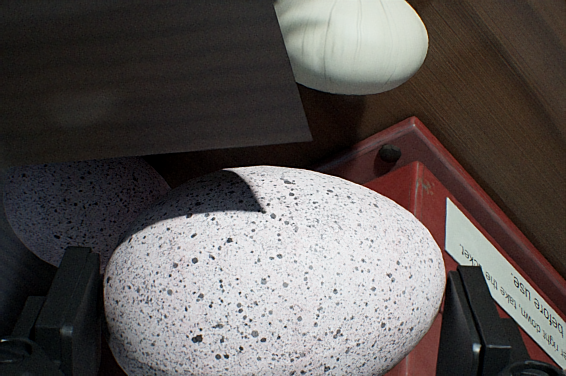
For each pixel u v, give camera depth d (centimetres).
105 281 24.8
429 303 24.7
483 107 46.0
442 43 43.8
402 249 24.2
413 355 40.6
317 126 47.8
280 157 49.4
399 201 46.1
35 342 21.9
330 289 23.2
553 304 53.0
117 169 46.4
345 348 23.6
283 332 23.0
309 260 23.2
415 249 24.5
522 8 42.2
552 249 51.9
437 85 45.4
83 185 45.5
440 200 47.2
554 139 46.9
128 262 24.1
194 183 24.9
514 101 45.6
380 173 48.3
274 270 23.0
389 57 38.4
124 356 24.4
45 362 21.0
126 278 24.0
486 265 48.2
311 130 48.0
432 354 41.7
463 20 42.9
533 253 51.3
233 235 23.2
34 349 21.4
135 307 23.7
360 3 38.3
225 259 23.0
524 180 48.8
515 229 50.5
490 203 49.3
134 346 23.9
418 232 24.9
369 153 47.5
